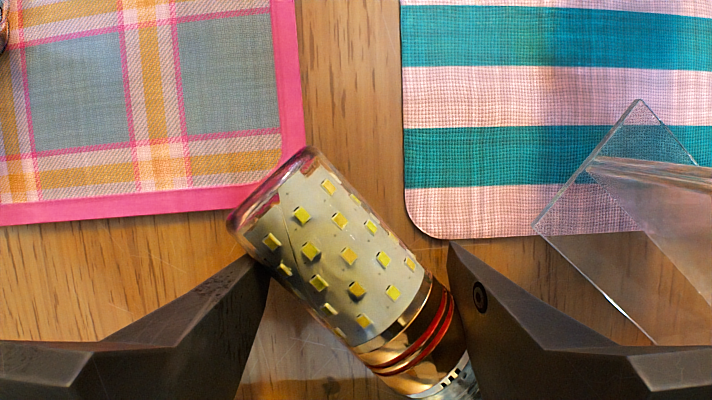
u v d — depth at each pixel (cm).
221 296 8.8
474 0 12.2
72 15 11.9
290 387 14.0
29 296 13.4
